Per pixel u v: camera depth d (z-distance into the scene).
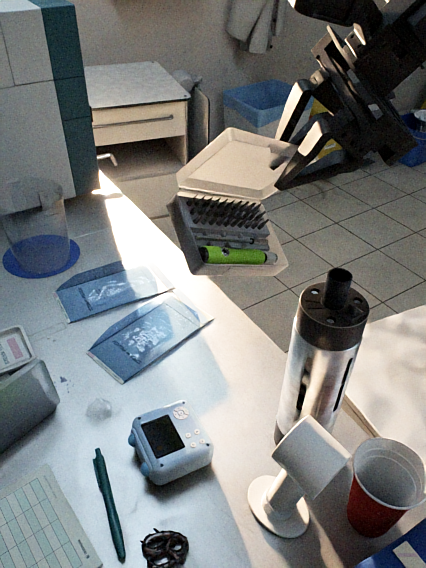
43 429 0.666
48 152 1.014
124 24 2.253
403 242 2.610
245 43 2.605
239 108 2.608
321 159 0.430
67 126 1.006
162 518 0.580
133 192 1.885
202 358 0.769
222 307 0.861
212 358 0.769
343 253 2.522
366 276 2.381
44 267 0.931
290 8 2.703
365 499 0.517
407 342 0.922
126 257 0.965
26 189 1.032
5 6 0.860
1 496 0.590
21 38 0.872
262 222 0.499
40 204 1.068
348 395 0.824
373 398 0.821
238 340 0.801
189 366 0.756
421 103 3.862
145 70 1.923
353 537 0.571
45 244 0.988
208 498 0.600
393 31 0.360
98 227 1.043
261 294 2.256
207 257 0.428
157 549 0.546
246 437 0.664
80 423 0.674
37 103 0.948
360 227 2.712
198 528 0.573
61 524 0.567
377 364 0.878
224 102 2.698
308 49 2.932
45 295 0.872
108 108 1.633
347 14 0.338
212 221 0.455
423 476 0.523
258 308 2.181
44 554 0.542
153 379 0.735
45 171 1.033
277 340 2.034
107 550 0.552
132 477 0.617
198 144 2.002
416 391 0.835
